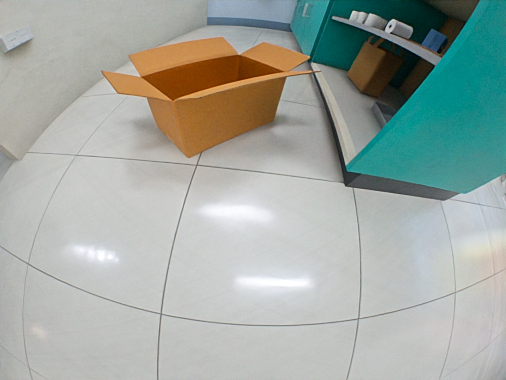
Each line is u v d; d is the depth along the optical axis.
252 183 0.447
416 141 0.272
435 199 0.499
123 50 0.717
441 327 0.264
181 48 0.373
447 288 0.333
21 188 0.338
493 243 0.432
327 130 0.589
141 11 0.616
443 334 0.249
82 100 0.578
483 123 0.179
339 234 0.402
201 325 0.270
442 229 0.441
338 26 0.525
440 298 0.318
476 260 0.386
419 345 0.241
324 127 0.596
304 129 0.575
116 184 0.400
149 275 0.309
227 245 0.364
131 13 0.561
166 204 0.393
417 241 0.410
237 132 0.505
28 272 0.232
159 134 0.498
